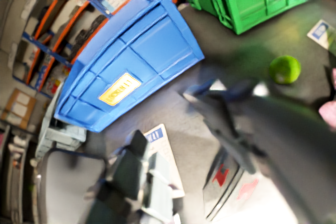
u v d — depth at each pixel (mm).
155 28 199
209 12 337
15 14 835
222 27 284
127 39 202
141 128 299
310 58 128
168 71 285
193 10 400
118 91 281
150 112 304
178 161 215
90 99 287
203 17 347
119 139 330
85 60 458
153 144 258
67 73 1874
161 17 179
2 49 1065
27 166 1084
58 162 205
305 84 129
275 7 180
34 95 1692
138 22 183
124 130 332
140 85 298
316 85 114
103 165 302
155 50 235
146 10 162
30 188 895
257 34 216
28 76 1436
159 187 72
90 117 339
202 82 255
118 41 200
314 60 122
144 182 77
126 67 248
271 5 171
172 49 242
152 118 292
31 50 1497
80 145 468
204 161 190
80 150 452
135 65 251
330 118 77
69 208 166
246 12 198
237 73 216
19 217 430
